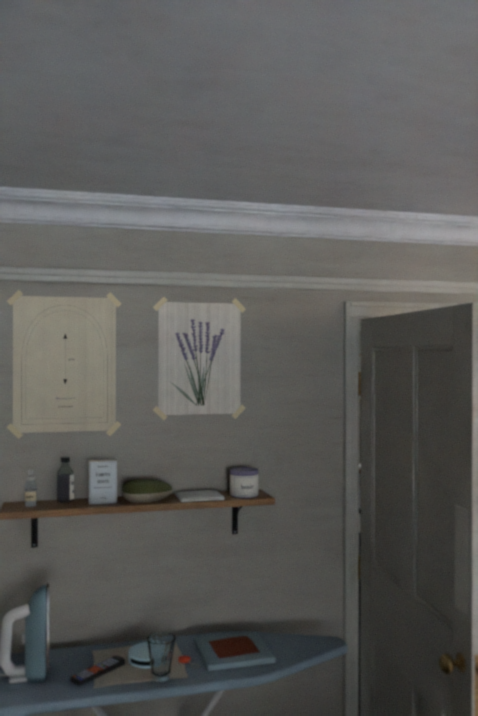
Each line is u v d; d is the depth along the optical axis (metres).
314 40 1.195
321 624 2.618
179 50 1.235
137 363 2.437
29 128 1.657
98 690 2.011
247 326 2.541
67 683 2.054
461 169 2.011
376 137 1.720
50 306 2.359
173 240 2.470
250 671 2.134
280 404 2.575
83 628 2.389
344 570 2.628
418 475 2.172
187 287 2.483
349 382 2.622
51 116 1.574
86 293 2.391
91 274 2.373
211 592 2.507
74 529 2.381
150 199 2.352
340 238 2.624
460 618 1.882
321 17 1.114
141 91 1.425
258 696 2.553
